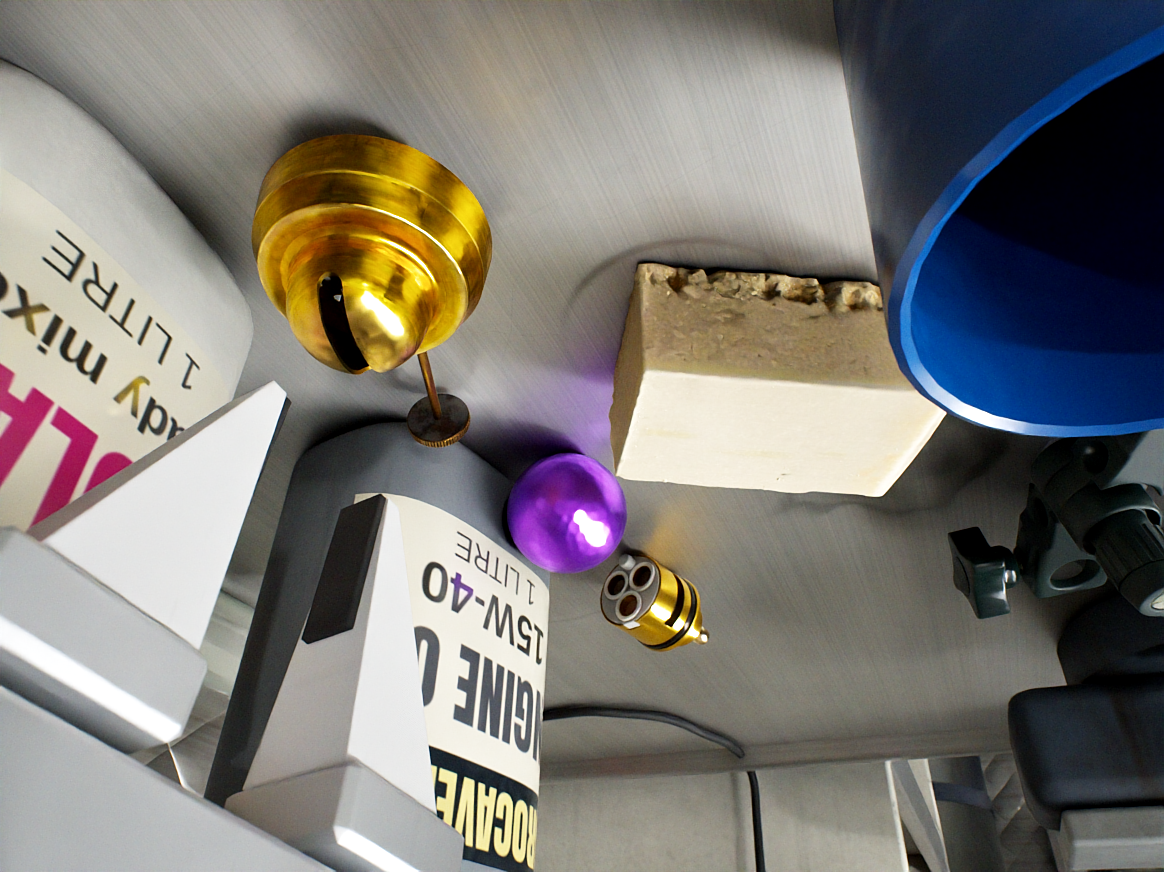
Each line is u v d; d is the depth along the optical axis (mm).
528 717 281
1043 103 89
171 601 107
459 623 262
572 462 285
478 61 182
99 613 94
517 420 288
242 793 130
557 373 267
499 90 188
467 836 238
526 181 207
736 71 182
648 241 221
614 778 624
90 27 180
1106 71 86
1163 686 364
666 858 613
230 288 229
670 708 530
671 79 184
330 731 131
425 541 264
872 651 441
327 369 270
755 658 456
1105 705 368
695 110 190
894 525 335
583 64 182
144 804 88
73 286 177
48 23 179
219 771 236
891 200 114
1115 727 362
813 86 184
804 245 220
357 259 182
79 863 80
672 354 207
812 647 440
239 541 369
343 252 183
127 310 191
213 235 226
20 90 180
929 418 215
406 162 186
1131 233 149
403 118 194
